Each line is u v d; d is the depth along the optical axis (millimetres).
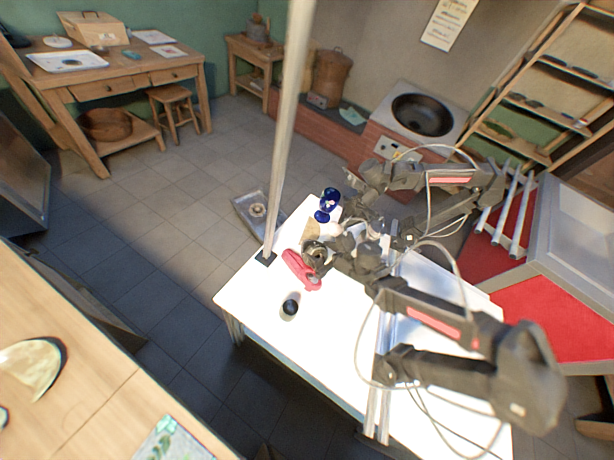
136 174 1907
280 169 431
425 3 2010
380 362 592
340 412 1243
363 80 2657
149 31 1959
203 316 1372
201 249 1634
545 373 299
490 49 1979
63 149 1870
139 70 1572
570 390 1644
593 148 1722
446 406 612
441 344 717
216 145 2389
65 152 1872
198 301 1417
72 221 1536
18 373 469
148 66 1605
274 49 2705
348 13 2340
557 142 2097
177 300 1392
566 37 1738
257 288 687
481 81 2135
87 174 1793
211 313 1393
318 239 857
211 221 1799
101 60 1461
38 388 460
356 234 920
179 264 1530
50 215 1526
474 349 333
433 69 2264
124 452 443
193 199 1889
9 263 589
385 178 634
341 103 2828
